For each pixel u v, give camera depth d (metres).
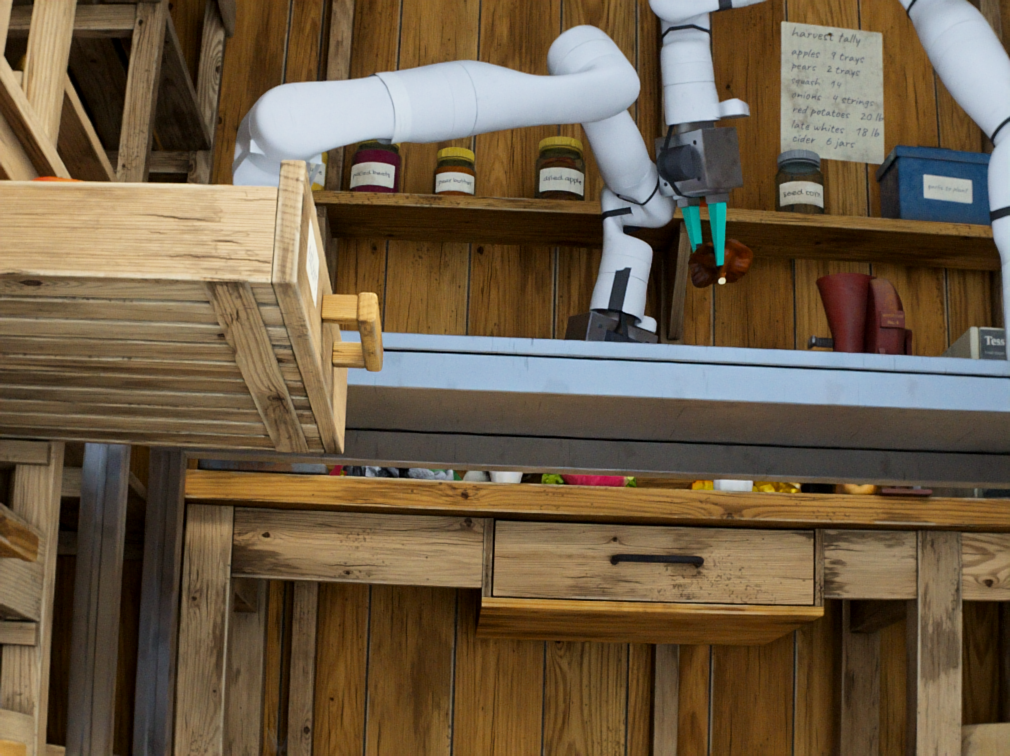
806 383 1.678
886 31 3.038
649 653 2.765
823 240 2.759
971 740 2.295
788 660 2.770
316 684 2.733
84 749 1.572
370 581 2.199
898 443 2.013
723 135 2.239
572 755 2.722
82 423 1.457
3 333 1.173
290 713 2.659
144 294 1.072
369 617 2.768
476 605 2.590
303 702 2.664
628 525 2.228
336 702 2.727
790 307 2.908
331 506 2.190
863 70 3.016
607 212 2.363
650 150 2.964
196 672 2.158
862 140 2.984
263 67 2.973
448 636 2.759
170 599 1.968
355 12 2.992
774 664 2.768
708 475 2.039
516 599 2.201
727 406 1.693
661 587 2.210
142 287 1.057
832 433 1.971
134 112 2.239
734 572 2.218
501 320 2.883
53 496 1.528
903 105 3.005
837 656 2.674
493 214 2.701
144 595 1.967
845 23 3.038
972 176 2.747
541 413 1.919
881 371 1.690
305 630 2.690
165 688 1.944
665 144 2.278
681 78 2.247
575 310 2.892
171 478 2.000
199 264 1.035
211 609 2.177
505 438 2.030
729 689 2.756
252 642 2.611
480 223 2.744
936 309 2.919
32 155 1.391
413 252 2.905
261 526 2.210
